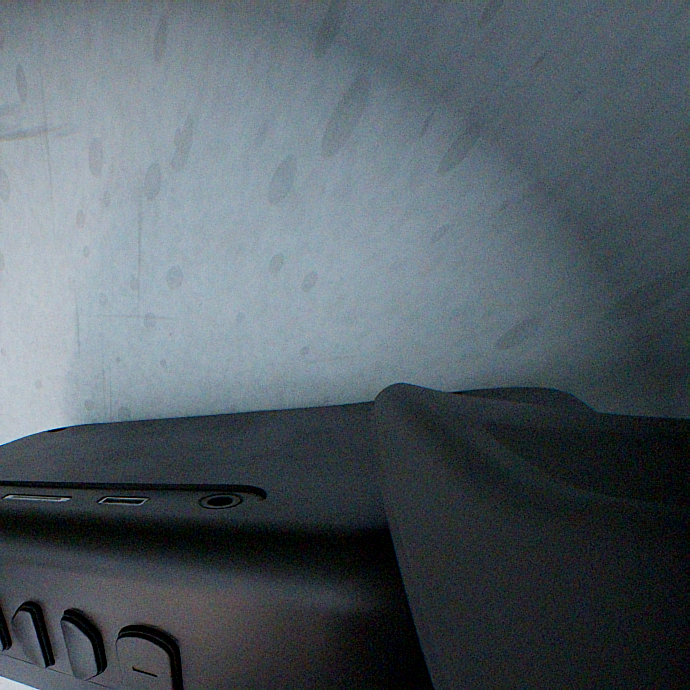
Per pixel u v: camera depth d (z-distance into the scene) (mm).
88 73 105
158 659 56
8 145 118
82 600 61
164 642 55
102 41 103
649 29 81
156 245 109
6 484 84
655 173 83
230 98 95
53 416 149
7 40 112
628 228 85
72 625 62
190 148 100
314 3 89
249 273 102
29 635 69
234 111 95
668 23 81
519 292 88
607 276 86
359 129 89
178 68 98
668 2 81
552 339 89
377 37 87
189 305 111
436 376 95
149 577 52
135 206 108
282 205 95
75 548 58
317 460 64
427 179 88
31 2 108
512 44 84
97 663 64
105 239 114
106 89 104
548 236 86
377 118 88
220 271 104
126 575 54
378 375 99
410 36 86
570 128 84
